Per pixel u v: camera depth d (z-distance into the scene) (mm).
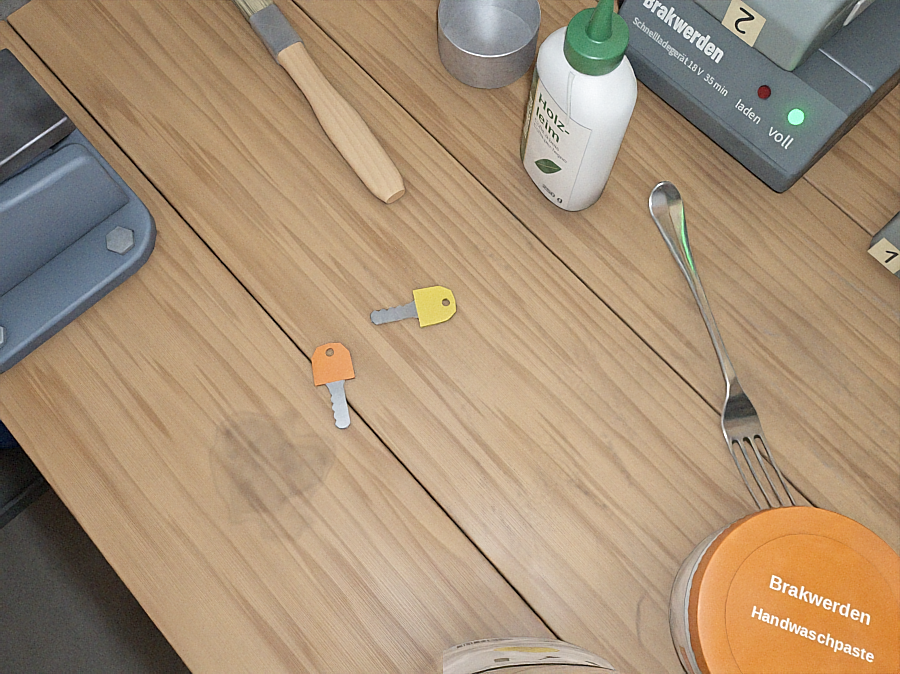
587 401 469
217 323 484
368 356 477
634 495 453
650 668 425
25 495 1171
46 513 1309
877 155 519
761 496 453
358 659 426
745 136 483
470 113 528
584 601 436
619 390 471
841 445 462
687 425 465
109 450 460
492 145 521
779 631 362
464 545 444
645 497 453
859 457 460
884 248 479
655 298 489
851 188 512
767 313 486
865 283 492
